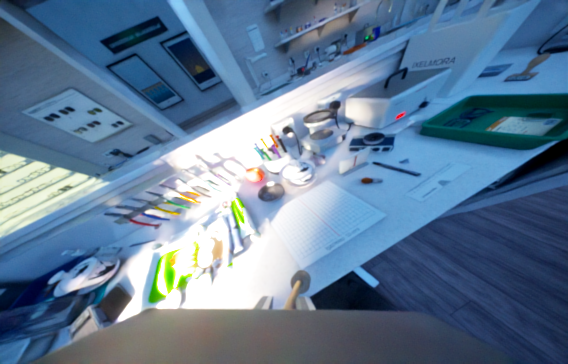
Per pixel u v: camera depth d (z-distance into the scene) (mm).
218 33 1072
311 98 416
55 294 305
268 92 1583
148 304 268
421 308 652
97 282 343
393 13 1827
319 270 225
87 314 295
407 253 806
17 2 839
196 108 2470
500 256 682
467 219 822
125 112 1385
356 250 227
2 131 1143
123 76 1836
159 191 418
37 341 283
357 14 1654
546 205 752
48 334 313
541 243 667
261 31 1393
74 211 341
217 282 267
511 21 287
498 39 314
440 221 859
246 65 1540
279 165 392
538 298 570
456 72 376
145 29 1652
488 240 733
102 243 468
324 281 213
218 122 393
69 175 1356
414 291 696
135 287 322
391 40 382
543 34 442
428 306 649
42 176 1365
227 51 1168
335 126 533
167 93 2149
